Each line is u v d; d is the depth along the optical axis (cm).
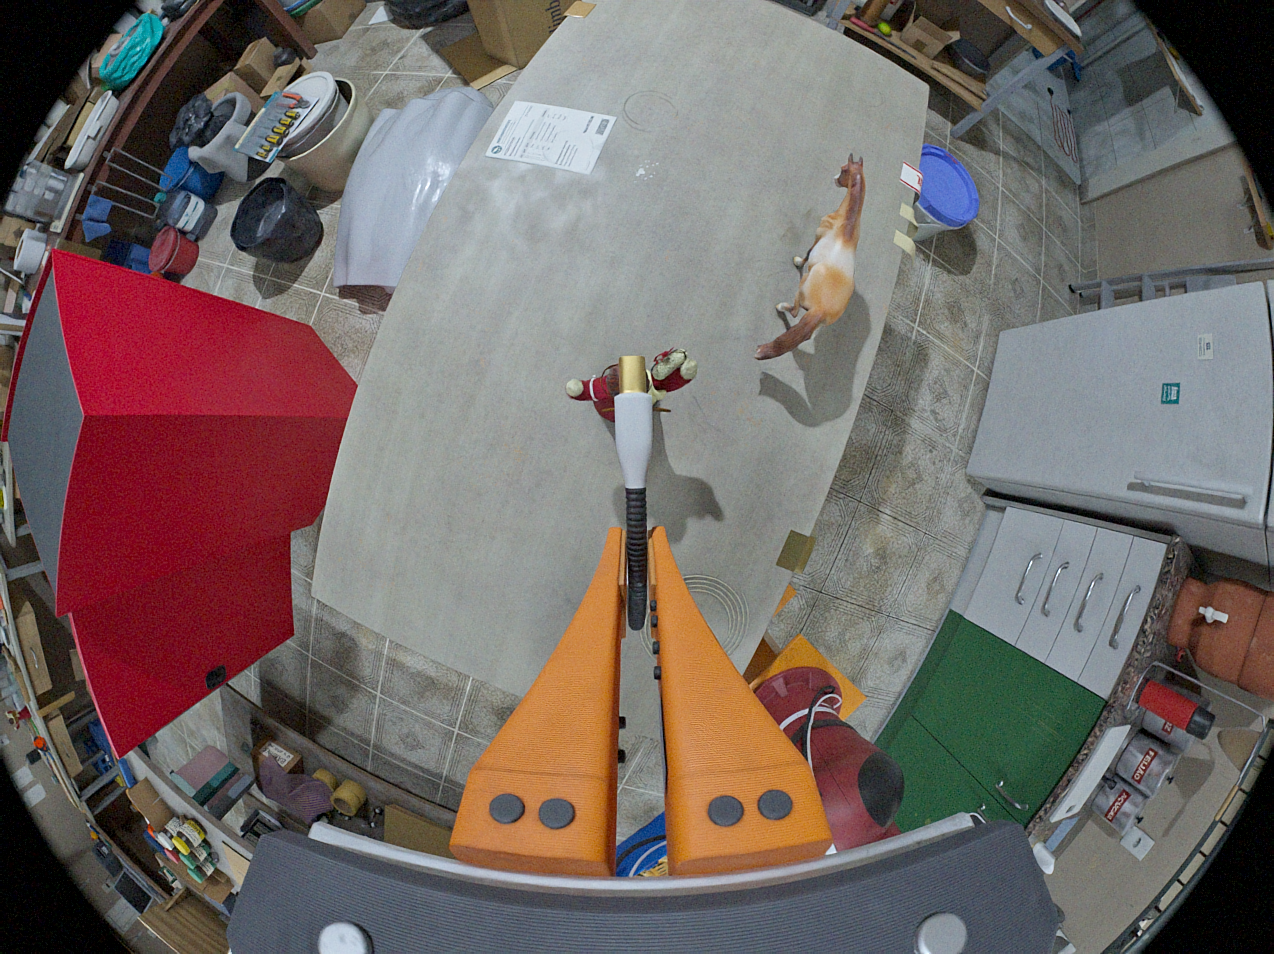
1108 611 68.3
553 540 50.6
